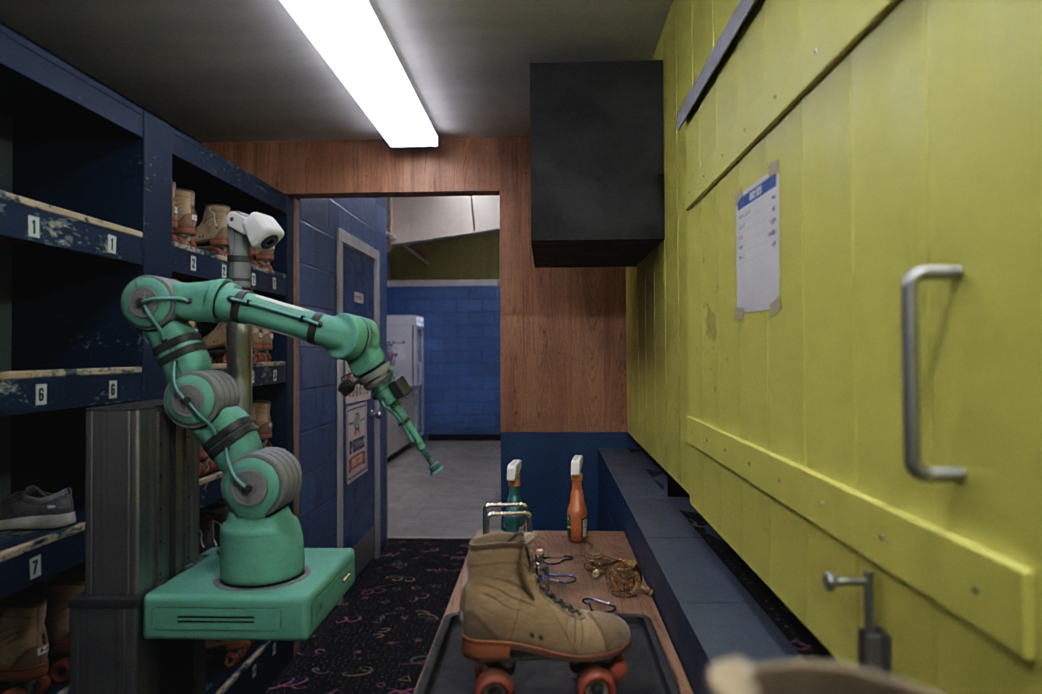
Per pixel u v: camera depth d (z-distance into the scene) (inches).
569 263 101.94
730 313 47.74
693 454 60.12
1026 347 18.30
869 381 27.23
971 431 20.70
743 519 44.88
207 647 104.58
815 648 38.47
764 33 39.99
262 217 56.67
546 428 119.30
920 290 23.47
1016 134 18.64
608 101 80.47
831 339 30.83
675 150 72.94
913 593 24.05
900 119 24.72
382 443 190.41
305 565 53.28
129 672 46.49
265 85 96.50
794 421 35.51
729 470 48.26
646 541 60.74
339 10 69.95
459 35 81.57
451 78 94.39
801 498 33.75
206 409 49.52
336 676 115.96
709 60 51.08
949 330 21.80
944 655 22.19
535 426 119.38
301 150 121.82
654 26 79.58
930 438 22.95
